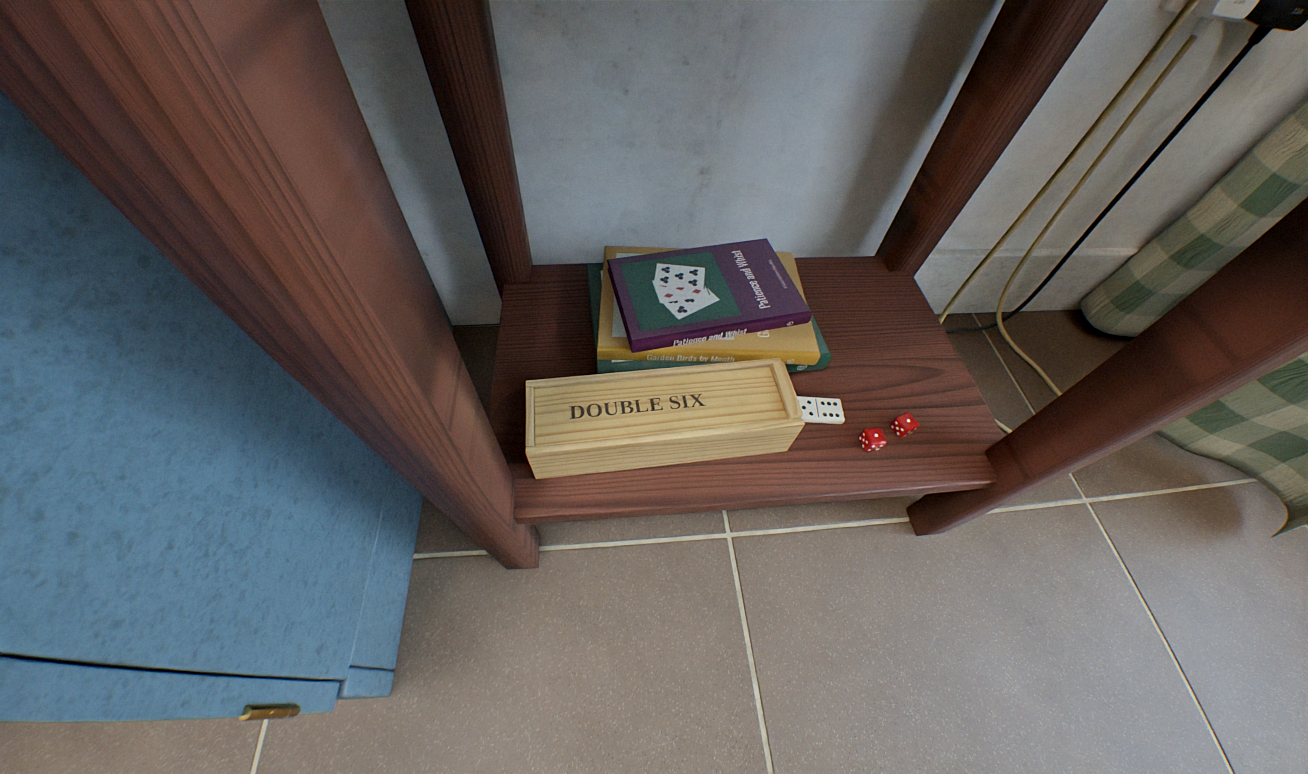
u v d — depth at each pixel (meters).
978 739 0.408
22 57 0.079
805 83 0.428
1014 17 0.345
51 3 0.073
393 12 0.356
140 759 0.375
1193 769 0.390
